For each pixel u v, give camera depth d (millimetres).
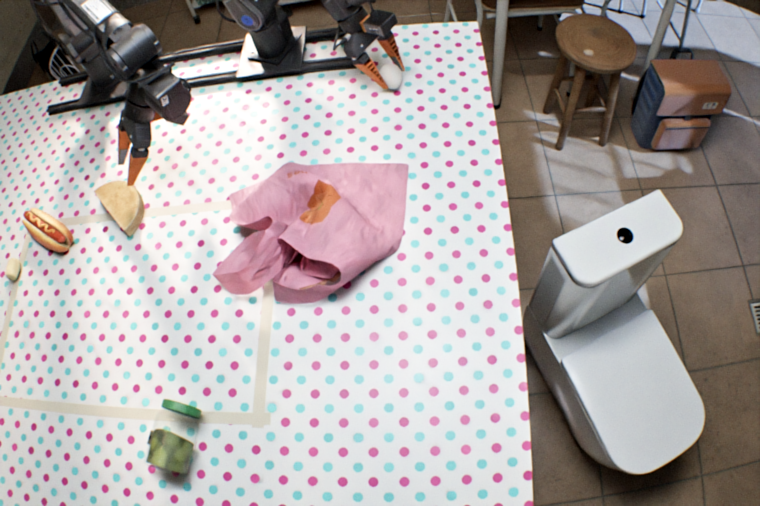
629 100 1942
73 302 912
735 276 1574
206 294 886
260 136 1021
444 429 746
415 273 858
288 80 1079
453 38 1081
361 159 967
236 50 1136
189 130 1054
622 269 961
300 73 1080
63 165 1069
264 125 1032
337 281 868
